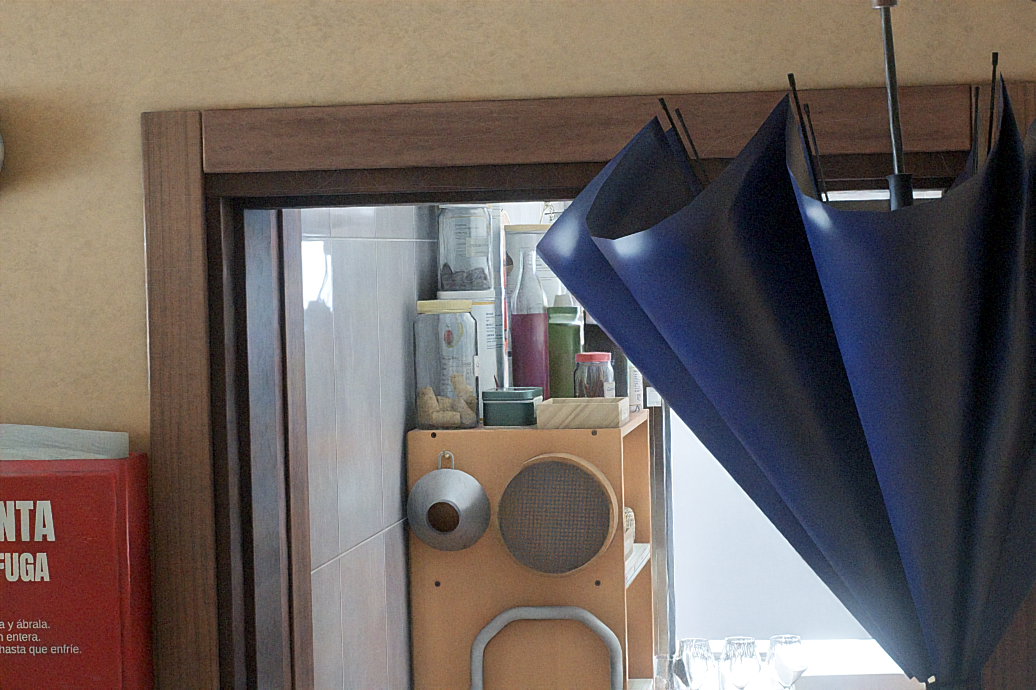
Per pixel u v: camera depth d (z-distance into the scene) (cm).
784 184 196.5
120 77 275.6
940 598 206.6
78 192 276.8
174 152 273.7
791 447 202.2
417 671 414.6
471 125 268.9
